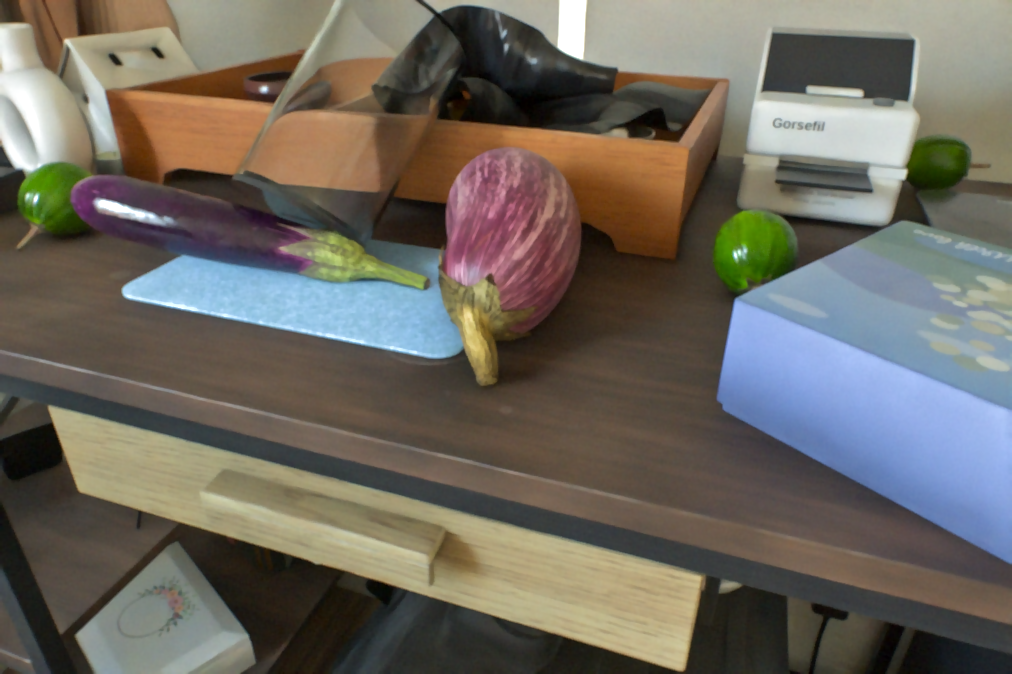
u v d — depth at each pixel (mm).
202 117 627
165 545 748
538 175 431
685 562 319
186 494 436
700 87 754
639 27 929
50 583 689
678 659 361
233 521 395
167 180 681
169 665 917
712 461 330
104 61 718
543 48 662
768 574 307
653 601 348
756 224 457
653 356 412
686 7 900
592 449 336
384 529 369
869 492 313
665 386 385
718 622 767
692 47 919
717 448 338
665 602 345
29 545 731
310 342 421
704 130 576
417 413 360
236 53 1141
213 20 1127
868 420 302
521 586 374
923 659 973
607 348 420
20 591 568
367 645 899
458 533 371
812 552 288
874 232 595
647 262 533
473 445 338
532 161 445
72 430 444
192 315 449
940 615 288
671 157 503
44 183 529
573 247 419
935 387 276
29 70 602
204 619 979
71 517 767
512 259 382
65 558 716
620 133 620
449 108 678
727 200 663
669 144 502
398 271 479
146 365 396
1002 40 810
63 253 533
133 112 651
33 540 737
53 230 544
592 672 710
